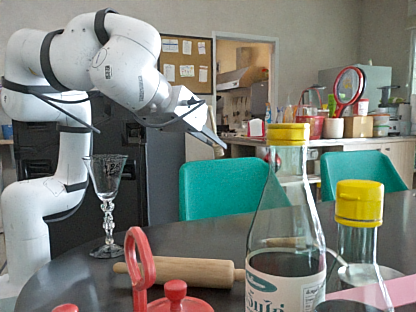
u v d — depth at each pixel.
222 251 0.698
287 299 0.298
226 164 1.299
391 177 1.598
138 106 0.558
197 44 4.217
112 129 1.534
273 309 0.303
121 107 1.518
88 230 1.611
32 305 0.502
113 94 0.530
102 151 1.552
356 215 0.239
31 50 0.593
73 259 0.667
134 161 1.544
